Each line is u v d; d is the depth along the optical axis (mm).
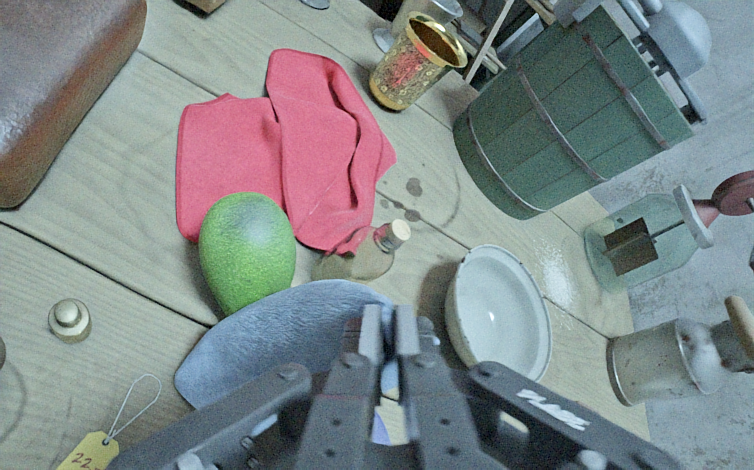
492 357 394
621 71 347
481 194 529
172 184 283
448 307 349
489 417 100
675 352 460
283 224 237
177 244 267
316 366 177
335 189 363
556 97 409
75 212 229
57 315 170
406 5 504
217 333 218
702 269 642
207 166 305
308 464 67
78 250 221
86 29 218
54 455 170
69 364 192
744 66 740
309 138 364
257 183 327
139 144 279
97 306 215
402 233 257
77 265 217
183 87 326
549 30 428
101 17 228
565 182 467
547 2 1399
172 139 299
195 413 86
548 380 443
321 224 338
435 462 67
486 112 499
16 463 162
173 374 227
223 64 366
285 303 195
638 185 875
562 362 476
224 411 88
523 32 1854
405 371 105
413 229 417
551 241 597
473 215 495
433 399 86
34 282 198
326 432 76
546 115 424
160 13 345
